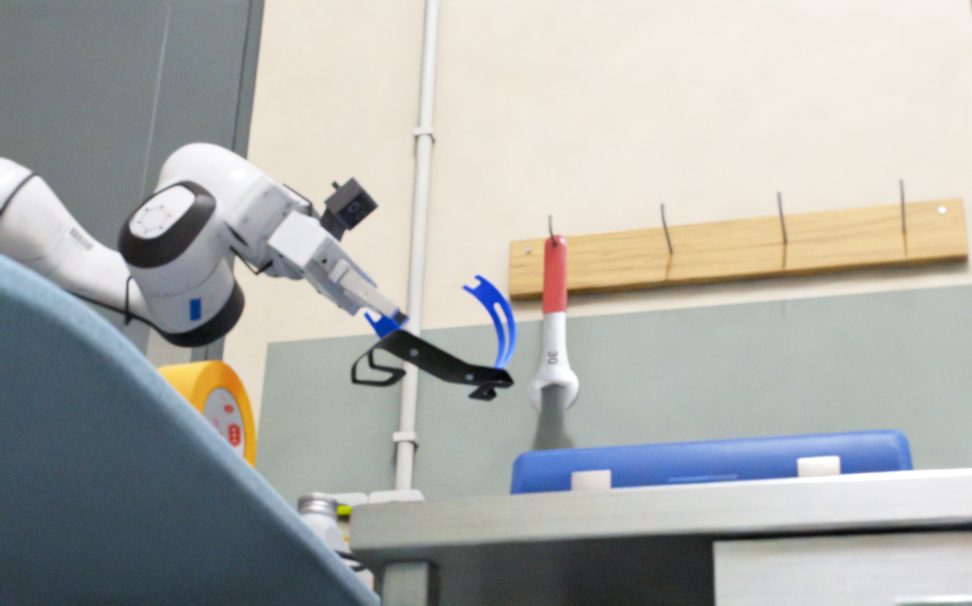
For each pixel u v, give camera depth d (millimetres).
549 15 2264
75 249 1805
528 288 2048
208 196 1684
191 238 1664
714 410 1927
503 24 2277
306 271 1603
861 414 1880
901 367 1895
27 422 1112
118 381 1050
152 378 1080
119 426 1114
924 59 2081
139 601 1466
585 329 2020
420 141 2194
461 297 2087
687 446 1622
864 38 2118
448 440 1996
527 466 1653
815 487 1226
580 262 2046
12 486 1221
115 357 1034
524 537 1265
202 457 1163
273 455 2047
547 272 2001
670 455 1621
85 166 2386
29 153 2423
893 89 2071
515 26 2270
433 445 1998
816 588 1203
